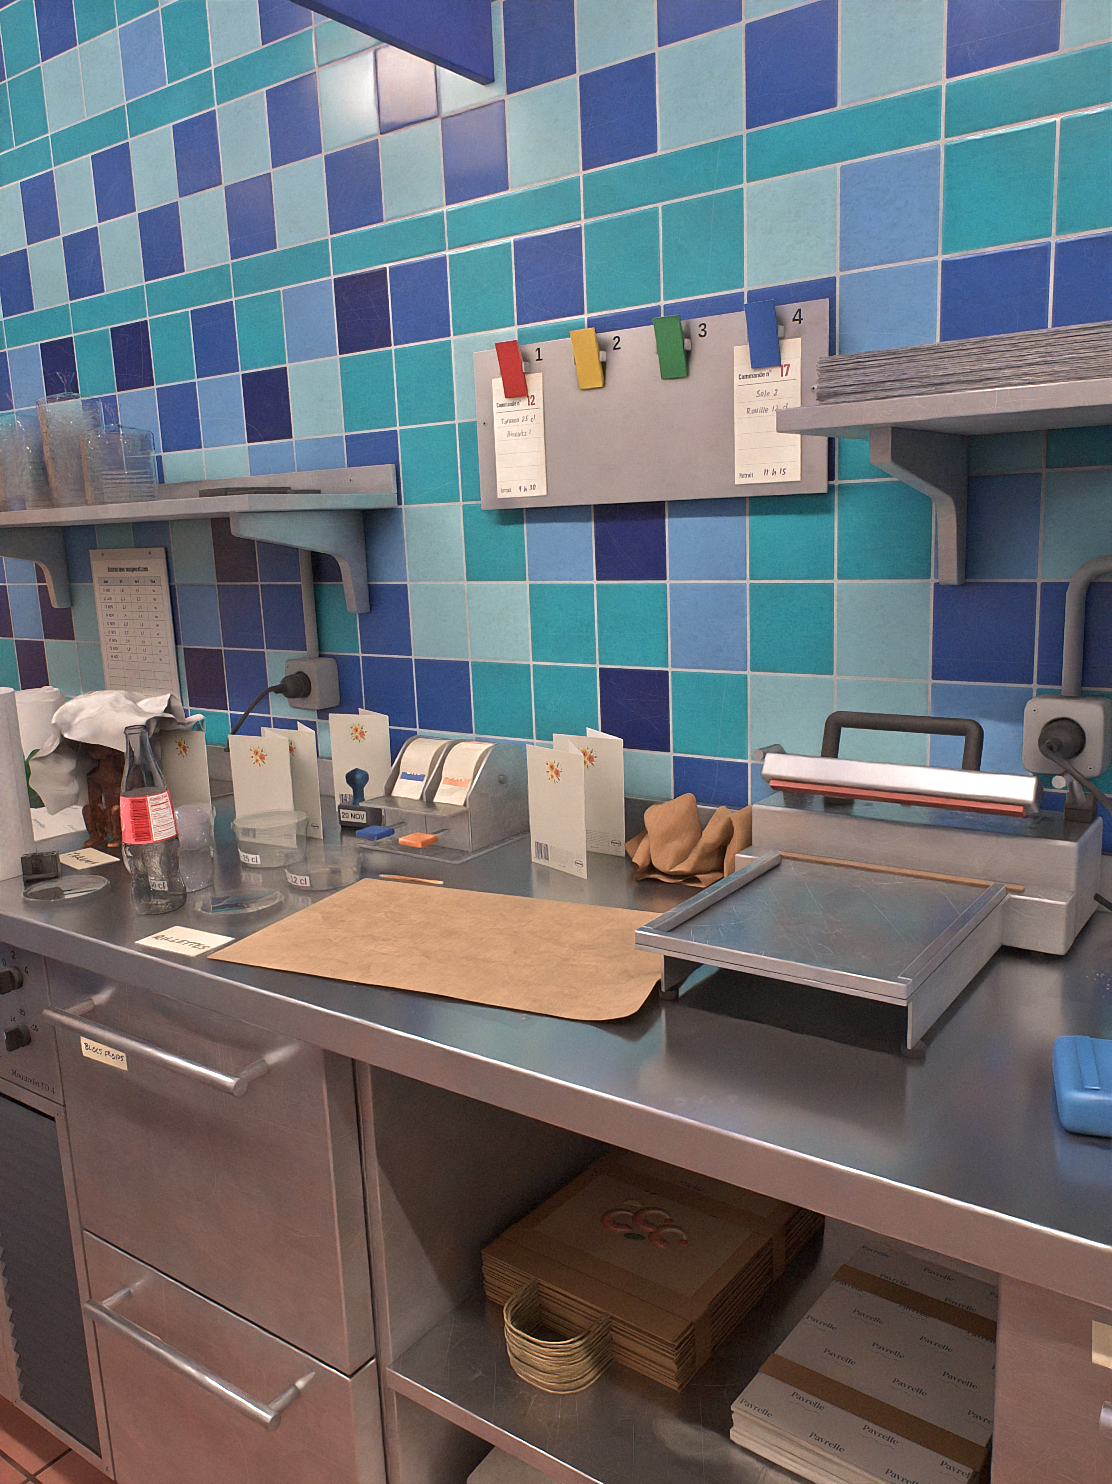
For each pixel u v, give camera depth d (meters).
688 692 1.425
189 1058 1.114
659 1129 0.817
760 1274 1.215
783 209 1.246
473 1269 1.242
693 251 1.315
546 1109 0.877
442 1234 1.193
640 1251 1.211
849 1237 1.309
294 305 1.693
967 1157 0.740
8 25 1.961
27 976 1.350
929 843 1.131
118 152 1.857
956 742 1.243
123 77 1.817
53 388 2.076
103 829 1.613
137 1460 1.412
